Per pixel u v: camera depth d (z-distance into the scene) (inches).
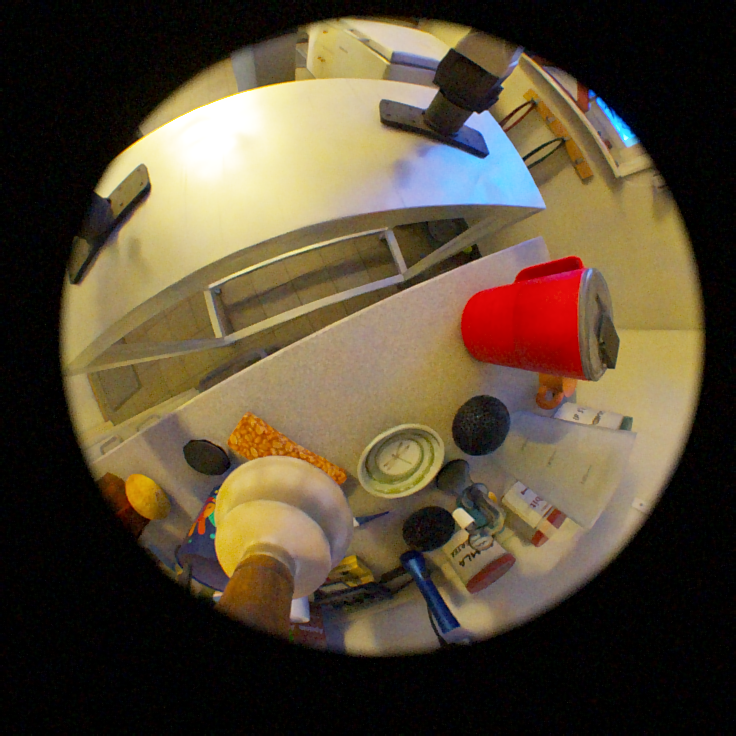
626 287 18.70
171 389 30.90
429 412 8.45
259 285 37.07
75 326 3.08
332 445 7.31
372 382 7.71
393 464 7.70
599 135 9.96
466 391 8.98
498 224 16.00
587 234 21.86
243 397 6.35
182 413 5.51
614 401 13.88
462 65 3.55
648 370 12.33
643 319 17.01
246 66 15.86
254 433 5.95
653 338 14.50
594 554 3.96
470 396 9.07
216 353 34.65
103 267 3.87
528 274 7.92
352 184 7.54
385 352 7.82
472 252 50.49
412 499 8.44
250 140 5.95
